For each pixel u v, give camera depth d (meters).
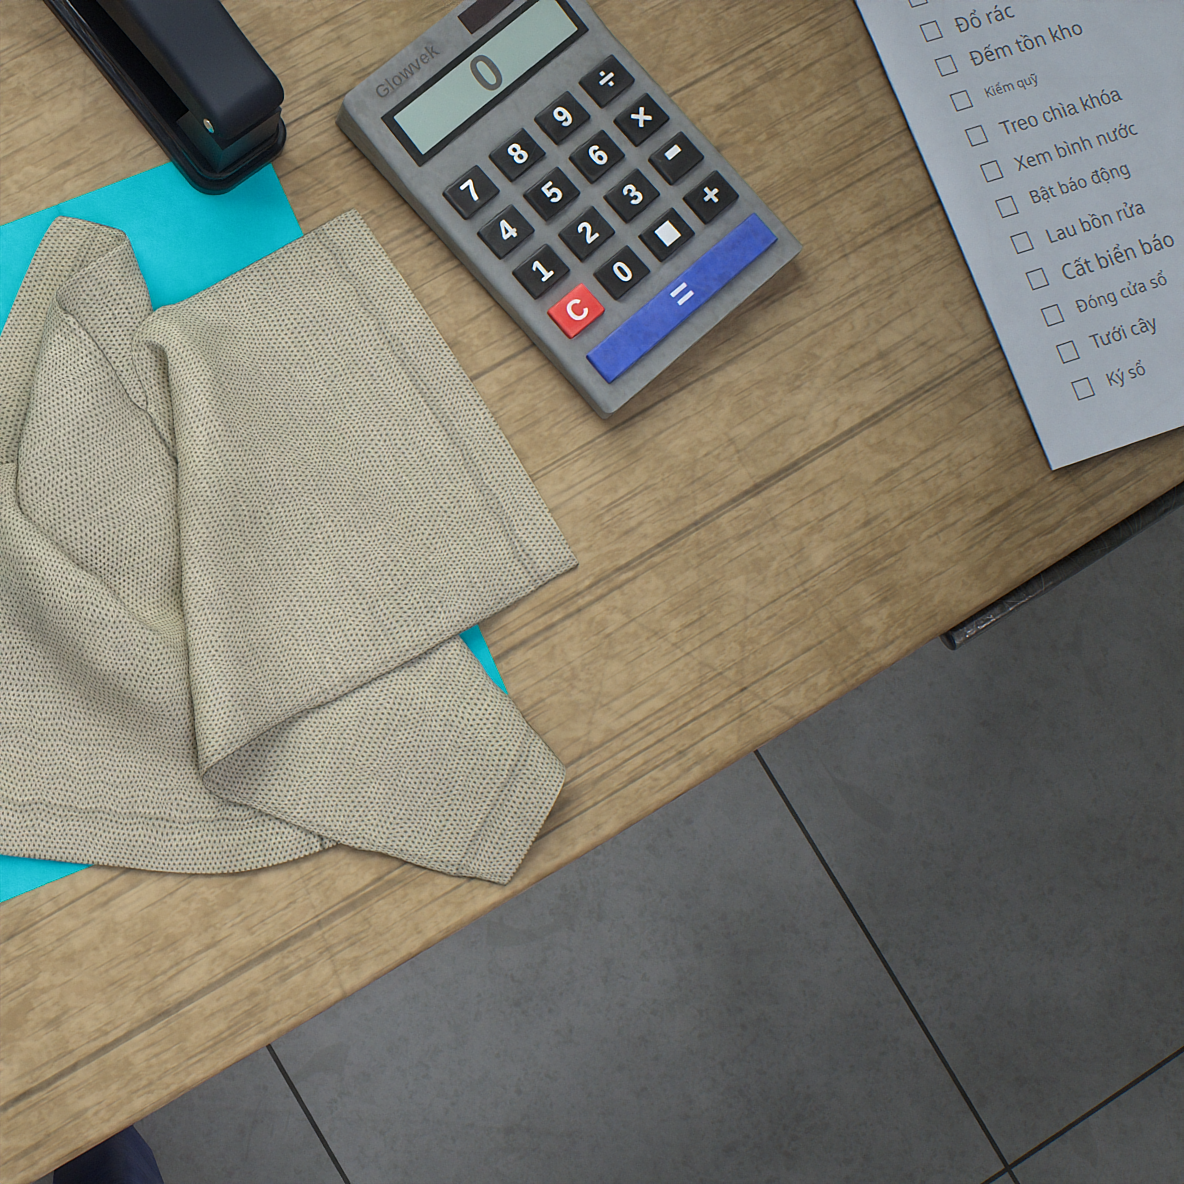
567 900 1.568
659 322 0.861
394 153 0.871
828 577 0.856
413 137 0.872
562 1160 1.530
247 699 0.823
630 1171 1.528
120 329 0.862
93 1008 0.820
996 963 1.558
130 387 0.860
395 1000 1.553
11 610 0.834
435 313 0.878
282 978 0.823
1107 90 0.895
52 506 0.836
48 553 0.821
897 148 0.894
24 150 0.892
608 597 0.854
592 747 0.842
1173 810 1.582
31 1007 0.820
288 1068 1.543
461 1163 1.529
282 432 0.856
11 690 0.840
